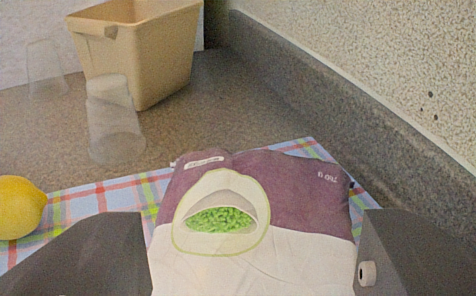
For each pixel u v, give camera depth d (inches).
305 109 20.62
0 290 2.46
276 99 22.17
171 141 18.39
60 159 16.99
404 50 13.83
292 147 18.11
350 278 9.95
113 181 15.76
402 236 3.20
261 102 21.82
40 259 2.91
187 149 17.87
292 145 18.25
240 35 26.73
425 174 13.16
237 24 26.80
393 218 3.52
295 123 19.99
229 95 22.47
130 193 15.18
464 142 11.98
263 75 24.54
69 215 13.94
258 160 12.63
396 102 14.99
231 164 12.54
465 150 11.99
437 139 13.12
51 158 17.03
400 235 3.22
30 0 22.18
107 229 3.43
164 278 9.57
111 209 14.36
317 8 18.66
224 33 31.93
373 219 3.52
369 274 3.23
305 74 19.81
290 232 10.84
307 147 18.13
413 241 3.11
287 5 21.37
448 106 12.37
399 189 14.72
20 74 24.58
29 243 12.56
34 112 20.77
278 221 11.00
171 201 12.10
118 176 16.10
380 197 15.28
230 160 12.73
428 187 13.11
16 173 15.97
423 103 13.55
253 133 19.11
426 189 13.23
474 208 11.10
